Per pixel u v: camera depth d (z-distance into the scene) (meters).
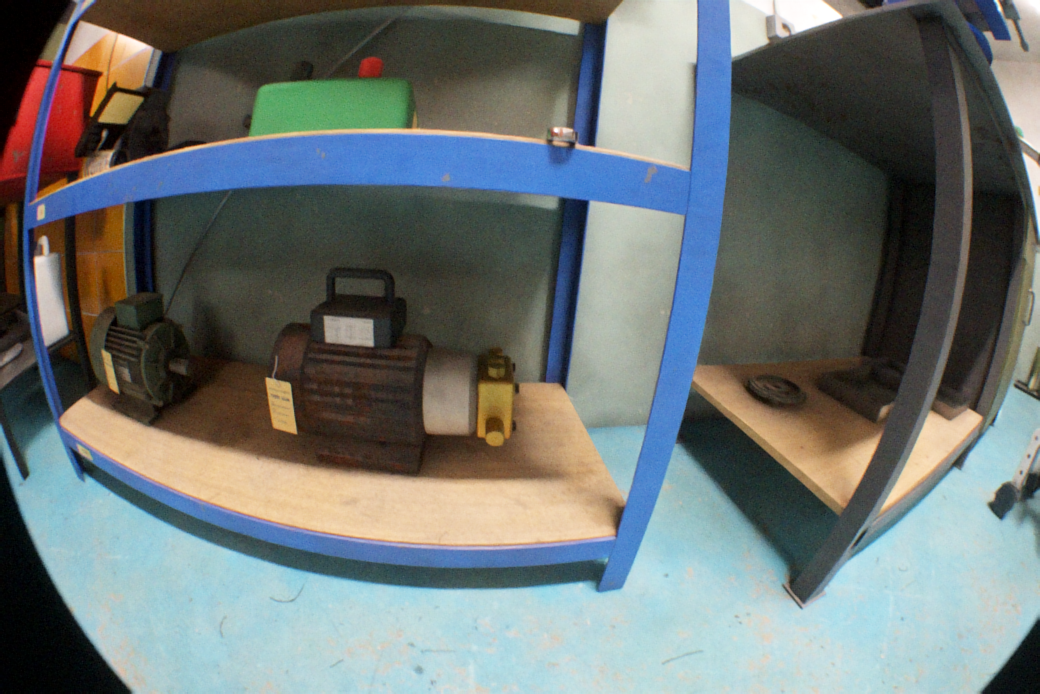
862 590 0.352
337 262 0.702
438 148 0.267
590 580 0.471
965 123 0.202
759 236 0.900
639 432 0.927
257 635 0.223
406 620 0.350
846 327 1.083
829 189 0.922
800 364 0.959
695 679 0.281
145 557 0.202
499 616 0.389
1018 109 0.875
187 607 0.186
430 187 0.709
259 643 0.213
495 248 0.770
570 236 0.772
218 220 0.602
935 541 0.380
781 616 0.358
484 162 0.278
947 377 0.745
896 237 0.965
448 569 0.460
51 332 0.232
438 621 0.362
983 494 0.432
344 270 0.462
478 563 0.381
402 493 0.438
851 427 0.590
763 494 0.673
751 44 0.758
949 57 0.178
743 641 0.330
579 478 0.526
